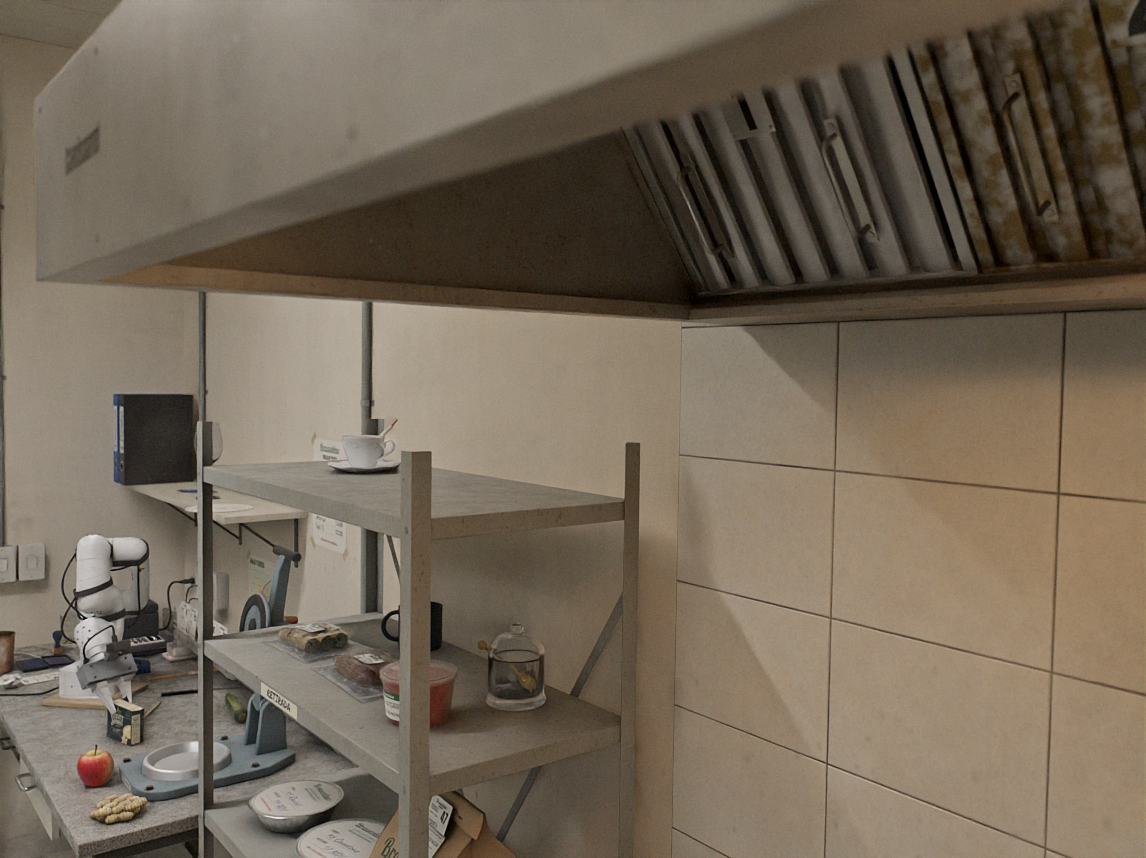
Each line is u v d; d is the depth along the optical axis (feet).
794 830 4.560
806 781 4.500
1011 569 3.718
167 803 6.914
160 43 1.887
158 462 10.931
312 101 1.337
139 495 11.556
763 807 4.706
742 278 4.257
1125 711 3.404
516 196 3.946
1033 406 3.640
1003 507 3.738
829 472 4.370
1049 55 2.911
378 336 7.812
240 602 10.402
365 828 6.071
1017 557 3.699
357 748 4.730
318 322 8.711
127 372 11.413
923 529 4.007
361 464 6.258
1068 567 3.549
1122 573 3.404
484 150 1.138
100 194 2.281
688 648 5.088
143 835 6.538
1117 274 3.088
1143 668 3.356
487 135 1.067
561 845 6.023
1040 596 3.632
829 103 3.434
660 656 5.294
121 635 8.493
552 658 6.062
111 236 2.208
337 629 6.452
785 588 4.577
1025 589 3.677
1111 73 2.787
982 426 3.799
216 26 1.635
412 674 4.289
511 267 3.947
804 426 4.474
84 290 11.096
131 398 10.714
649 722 5.373
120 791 7.100
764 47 0.771
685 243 4.376
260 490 5.675
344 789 6.955
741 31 0.736
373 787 6.995
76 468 11.129
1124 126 2.851
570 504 4.853
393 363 7.622
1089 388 3.481
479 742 4.786
